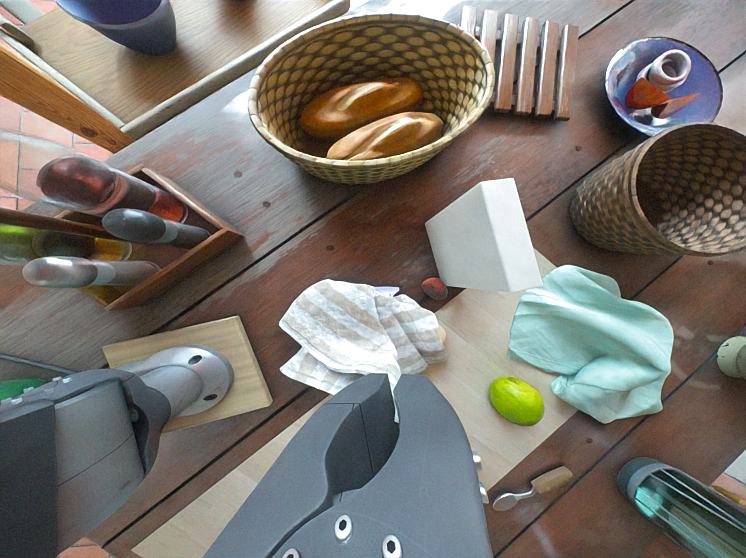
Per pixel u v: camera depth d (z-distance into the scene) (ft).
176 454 0.794
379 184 0.875
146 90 0.863
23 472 0.334
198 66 0.882
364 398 0.317
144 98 0.862
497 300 0.911
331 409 0.293
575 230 0.952
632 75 0.983
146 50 0.819
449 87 0.785
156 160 0.796
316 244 0.849
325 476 0.194
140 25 0.718
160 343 0.756
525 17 0.942
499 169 0.924
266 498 0.181
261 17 0.907
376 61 0.748
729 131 0.727
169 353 0.719
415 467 0.193
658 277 0.991
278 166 0.837
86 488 0.394
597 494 0.949
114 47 0.853
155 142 0.797
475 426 0.896
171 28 0.792
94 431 0.419
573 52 0.902
